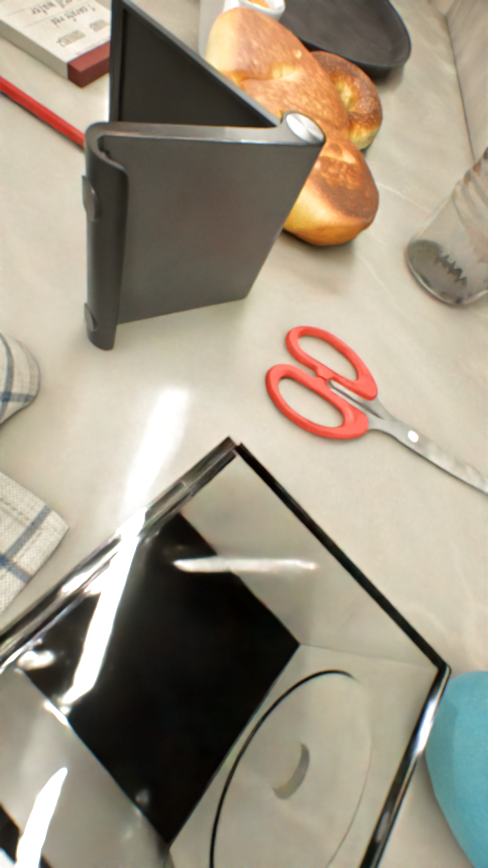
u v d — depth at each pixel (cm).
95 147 10.2
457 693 14.0
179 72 15.1
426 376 25.5
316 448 19.8
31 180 20.1
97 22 26.3
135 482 15.8
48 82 23.5
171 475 16.5
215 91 15.0
